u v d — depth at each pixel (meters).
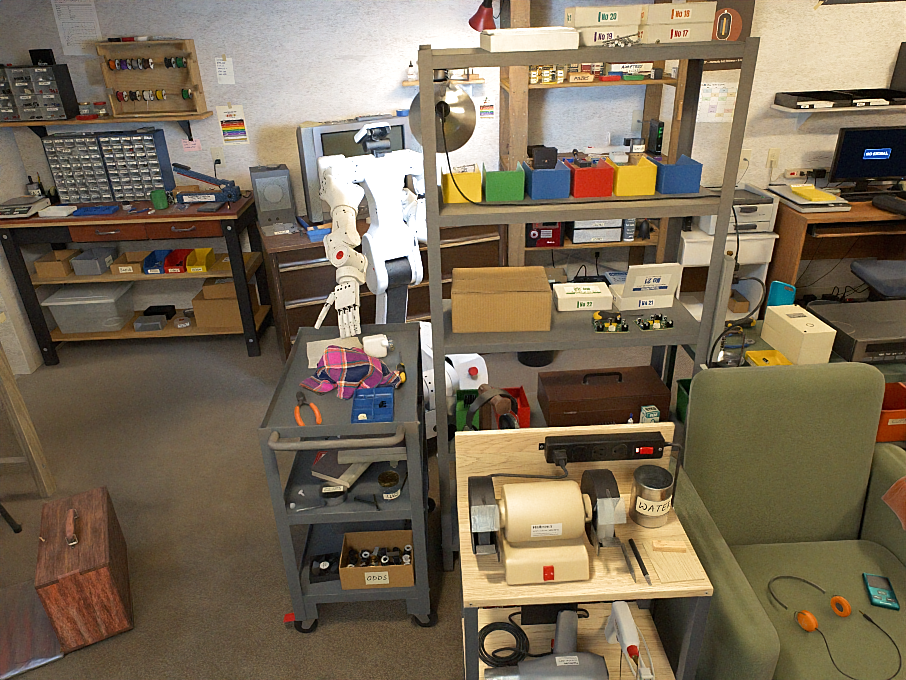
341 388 1.789
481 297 1.852
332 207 2.151
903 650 1.444
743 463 1.745
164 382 3.487
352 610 2.095
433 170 1.610
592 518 1.221
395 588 1.955
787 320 1.951
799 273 4.103
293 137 3.631
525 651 1.416
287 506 1.842
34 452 2.572
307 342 2.131
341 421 1.703
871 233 3.365
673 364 2.284
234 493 2.639
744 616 1.344
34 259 3.712
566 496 1.147
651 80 3.100
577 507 1.137
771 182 3.833
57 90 3.391
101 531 2.023
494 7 3.369
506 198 1.772
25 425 2.524
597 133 3.673
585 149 3.608
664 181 1.764
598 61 1.510
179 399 3.322
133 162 3.496
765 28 3.455
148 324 3.809
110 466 2.831
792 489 1.774
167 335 3.687
